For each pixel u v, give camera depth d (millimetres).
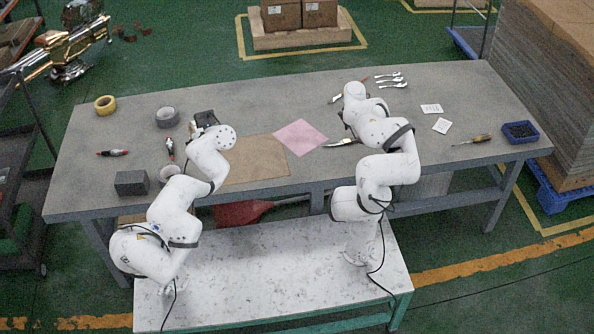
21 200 2225
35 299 1908
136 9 4243
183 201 1099
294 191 1658
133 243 1032
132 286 1989
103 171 1705
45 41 2977
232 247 1647
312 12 3367
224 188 1625
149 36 3769
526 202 2276
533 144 1749
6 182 1867
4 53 3310
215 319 1432
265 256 1615
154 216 1042
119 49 3635
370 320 1633
